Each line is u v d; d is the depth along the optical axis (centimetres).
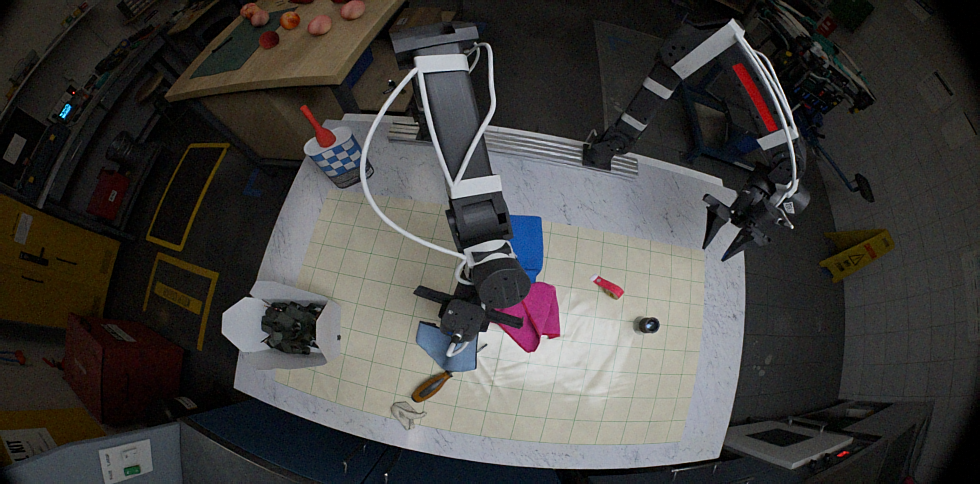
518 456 49.8
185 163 162.4
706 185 68.5
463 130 30.6
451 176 32.9
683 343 56.2
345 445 62.7
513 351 56.7
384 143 71.5
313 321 53.5
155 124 172.2
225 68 73.3
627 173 65.6
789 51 69.5
